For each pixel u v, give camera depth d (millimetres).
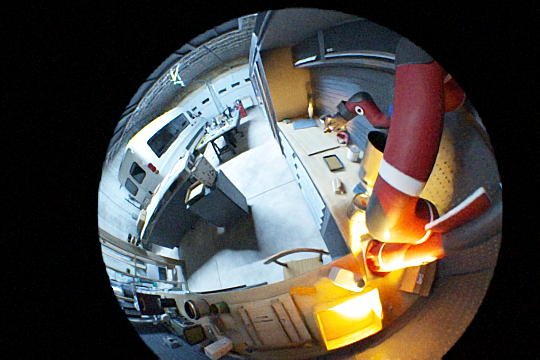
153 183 1251
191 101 2658
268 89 791
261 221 1711
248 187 2032
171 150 1642
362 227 571
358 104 314
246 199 1756
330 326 366
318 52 251
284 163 2171
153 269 802
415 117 67
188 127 2320
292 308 430
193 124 2569
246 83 3662
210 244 1642
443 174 238
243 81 3445
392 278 427
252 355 288
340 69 395
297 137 954
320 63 339
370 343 243
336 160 774
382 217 203
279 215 1716
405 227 184
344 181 704
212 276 1397
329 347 269
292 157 1252
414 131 81
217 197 1094
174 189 1007
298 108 1118
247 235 1642
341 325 359
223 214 1377
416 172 112
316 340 345
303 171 951
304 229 1586
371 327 305
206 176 914
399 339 154
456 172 154
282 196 1848
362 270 481
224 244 1618
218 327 350
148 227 750
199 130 3103
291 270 970
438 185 290
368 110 308
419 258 203
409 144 99
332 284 476
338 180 654
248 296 481
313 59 321
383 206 192
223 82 2865
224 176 1201
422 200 191
